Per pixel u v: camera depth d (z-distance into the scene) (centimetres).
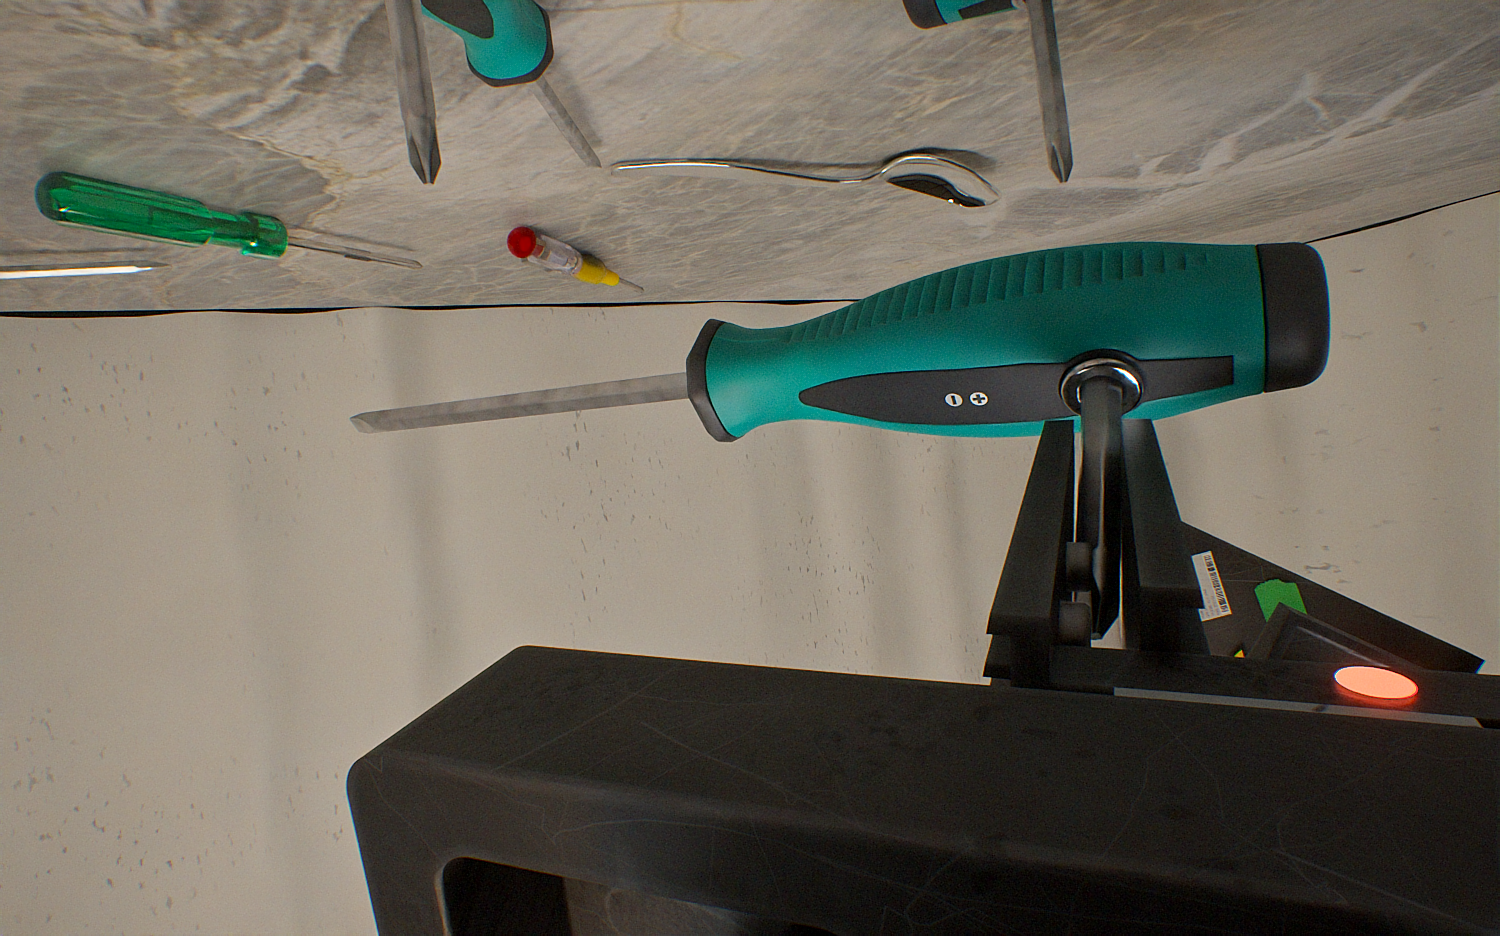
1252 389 14.7
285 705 60.3
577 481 71.5
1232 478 90.9
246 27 25.5
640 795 5.3
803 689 6.4
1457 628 75.6
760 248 59.8
